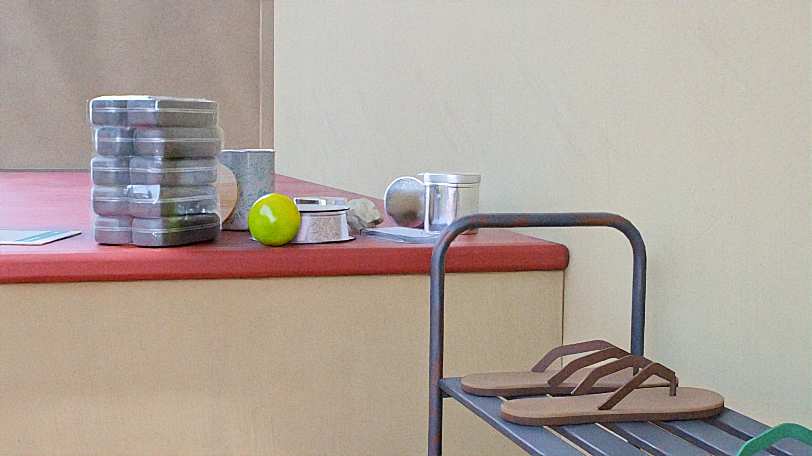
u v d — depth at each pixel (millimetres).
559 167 1725
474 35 2095
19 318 1497
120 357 1538
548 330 1709
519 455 1715
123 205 1583
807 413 1129
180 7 5747
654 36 1428
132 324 1539
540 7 1787
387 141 2716
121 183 1586
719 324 1289
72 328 1517
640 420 1156
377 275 1629
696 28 1328
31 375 1508
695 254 1339
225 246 1600
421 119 2437
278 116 4272
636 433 1113
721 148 1280
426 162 2405
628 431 1122
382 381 1644
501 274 1680
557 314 1711
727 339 1273
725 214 1274
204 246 1597
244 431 1595
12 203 2449
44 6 5566
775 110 1176
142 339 1544
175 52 5760
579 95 1650
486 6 2030
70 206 2374
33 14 5555
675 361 1388
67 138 5653
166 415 1563
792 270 1152
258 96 5897
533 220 1364
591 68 1609
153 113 1541
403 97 2573
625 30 1505
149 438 1559
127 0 5672
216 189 1681
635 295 1416
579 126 1652
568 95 1688
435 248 1339
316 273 1585
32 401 1511
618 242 1535
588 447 1076
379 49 2779
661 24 1410
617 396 1151
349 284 1618
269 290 1587
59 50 5604
